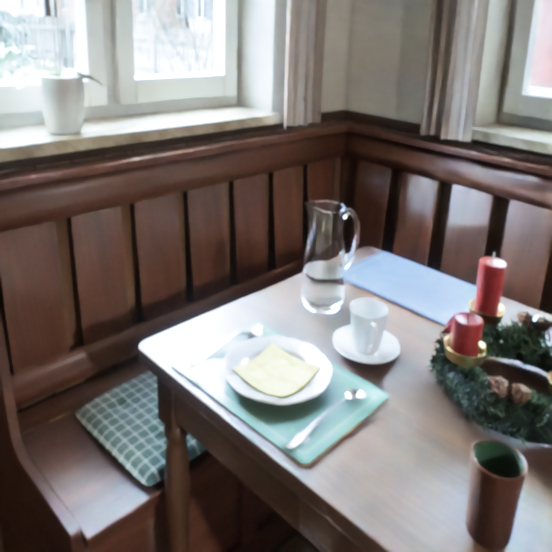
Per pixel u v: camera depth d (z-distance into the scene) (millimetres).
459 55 1839
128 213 1651
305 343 1126
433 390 1057
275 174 2022
